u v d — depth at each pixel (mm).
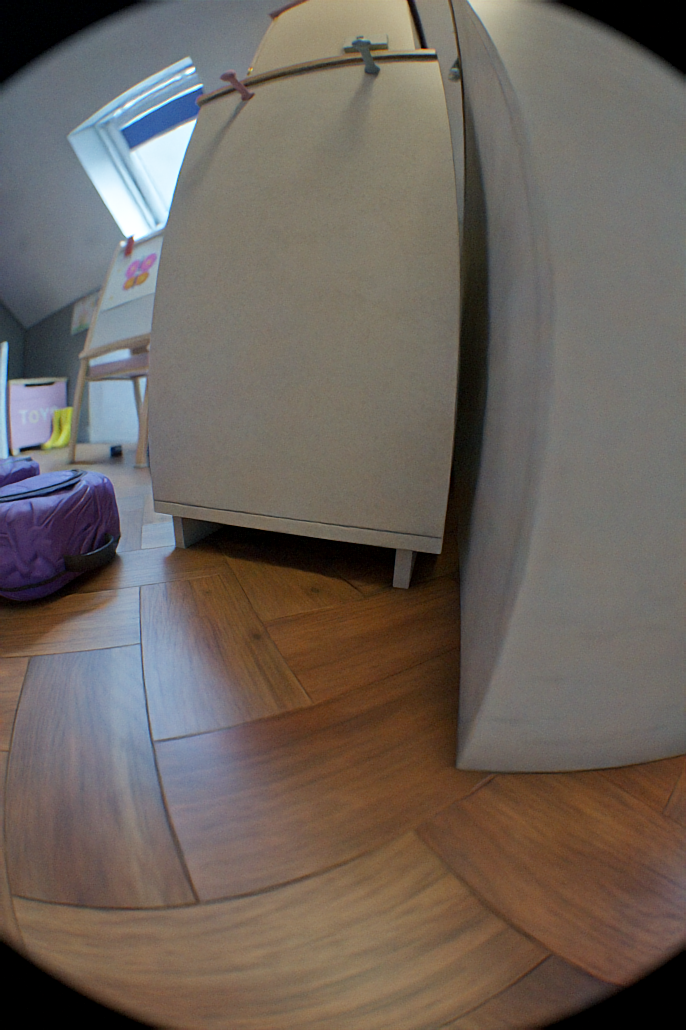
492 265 249
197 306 359
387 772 171
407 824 135
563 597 129
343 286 315
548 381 112
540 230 97
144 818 117
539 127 71
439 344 310
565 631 132
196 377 384
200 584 379
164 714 196
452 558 482
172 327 375
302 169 280
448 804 146
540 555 128
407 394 331
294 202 296
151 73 370
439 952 57
